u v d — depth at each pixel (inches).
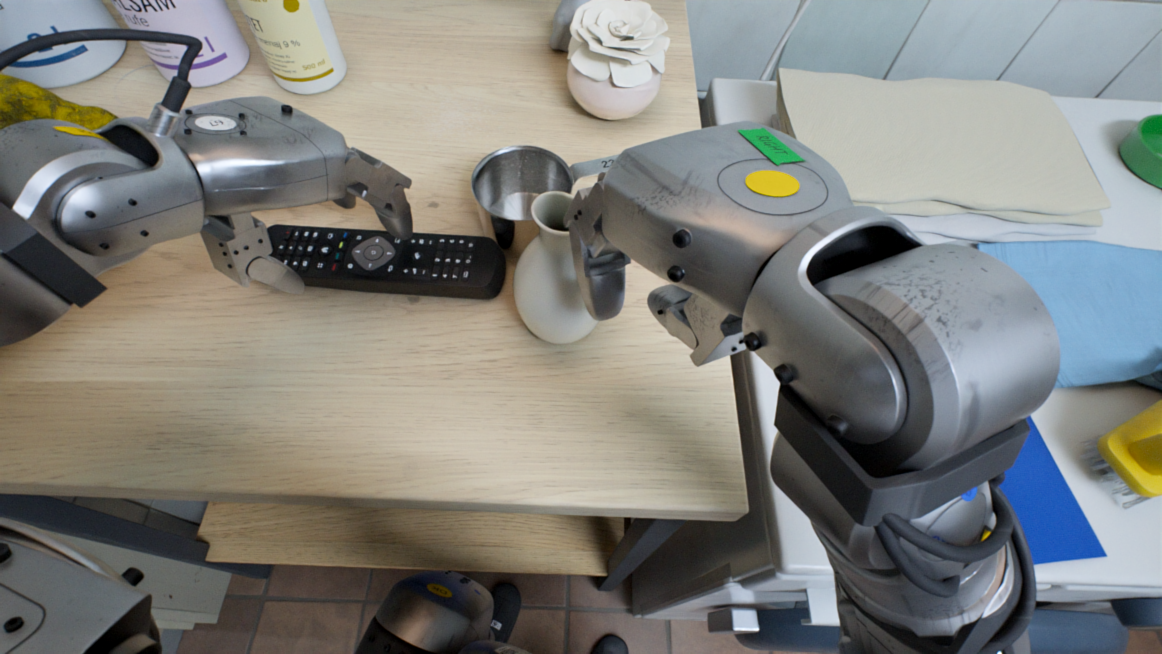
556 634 43.63
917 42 28.01
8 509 23.33
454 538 37.89
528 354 16.22
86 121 17.55
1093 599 18.56
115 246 9.67
